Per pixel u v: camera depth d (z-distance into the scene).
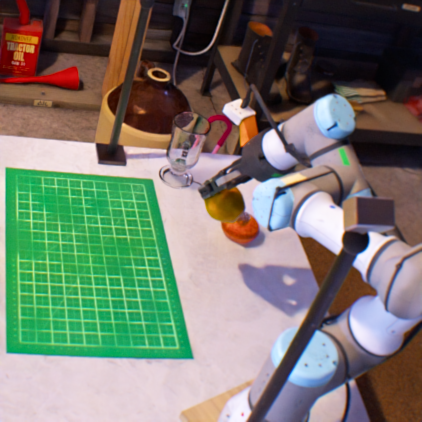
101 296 1.242
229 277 1.335
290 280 1.352
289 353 0.754
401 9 2.630
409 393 2.139
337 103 1.009
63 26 3.552
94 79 3.375
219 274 1.337
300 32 3.146
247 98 1.143
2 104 3.087
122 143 2.547
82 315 1.200
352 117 1.013
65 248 1.323
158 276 1.304
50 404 1.048
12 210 1.380
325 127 0.998
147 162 1.581
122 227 1.395
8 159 1.507
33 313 1.185
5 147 1.537
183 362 1.155
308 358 0.916
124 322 1.203
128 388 1.096
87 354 1.134
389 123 3.027
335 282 0.688
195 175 1.572
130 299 1.248
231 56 3.254
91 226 1.383
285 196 0.923
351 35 3.755
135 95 2.550
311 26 3.699
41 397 1.055
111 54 3.079
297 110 2.976
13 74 3.268
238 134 3.213
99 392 1.081
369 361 0.958
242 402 1.003
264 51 3.006
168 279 1.302
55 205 1.413
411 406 2.095
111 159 1.548
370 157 3.246
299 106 3.005
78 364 1.119
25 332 1.149
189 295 1.282
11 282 1.232
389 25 3.745
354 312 0.970
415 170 3.222
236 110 1.147
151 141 2.509
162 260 1.340
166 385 1.111
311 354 0.922
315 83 3.193
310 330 0.726
